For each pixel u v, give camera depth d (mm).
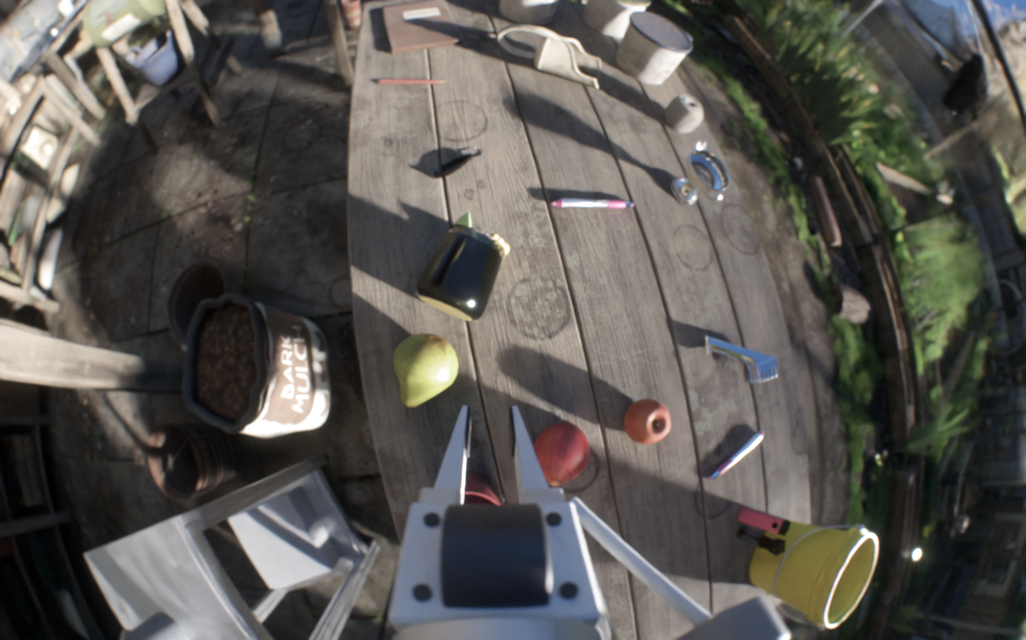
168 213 1069
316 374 935
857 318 1652
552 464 366
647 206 552
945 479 1485
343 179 1262
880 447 1568
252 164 1208
